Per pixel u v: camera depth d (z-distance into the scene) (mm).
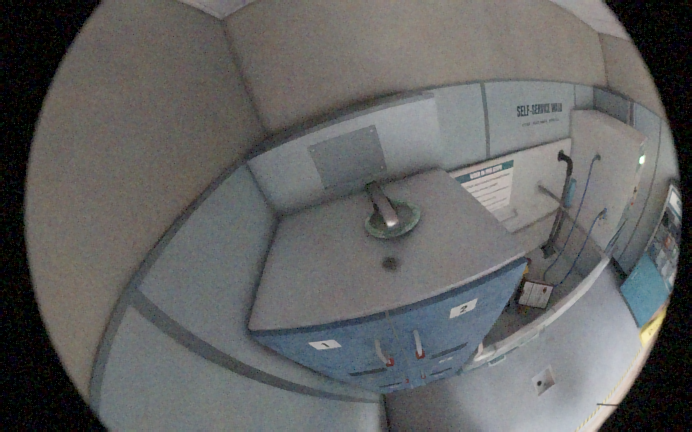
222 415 173
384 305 329
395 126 582
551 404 475
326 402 505
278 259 527
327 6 537
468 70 713
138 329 132
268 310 388
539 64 624
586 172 791
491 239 355
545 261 1233
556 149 900
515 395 790
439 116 841
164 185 271
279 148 590
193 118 373
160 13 154
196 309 263
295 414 341
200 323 257
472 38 612
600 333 585
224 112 522
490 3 462
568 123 814
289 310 376
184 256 280
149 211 227
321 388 529
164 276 221
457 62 694
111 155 146
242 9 477
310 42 631
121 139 165
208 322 276
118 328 99
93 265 95
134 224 190
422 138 607
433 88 763
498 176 999
